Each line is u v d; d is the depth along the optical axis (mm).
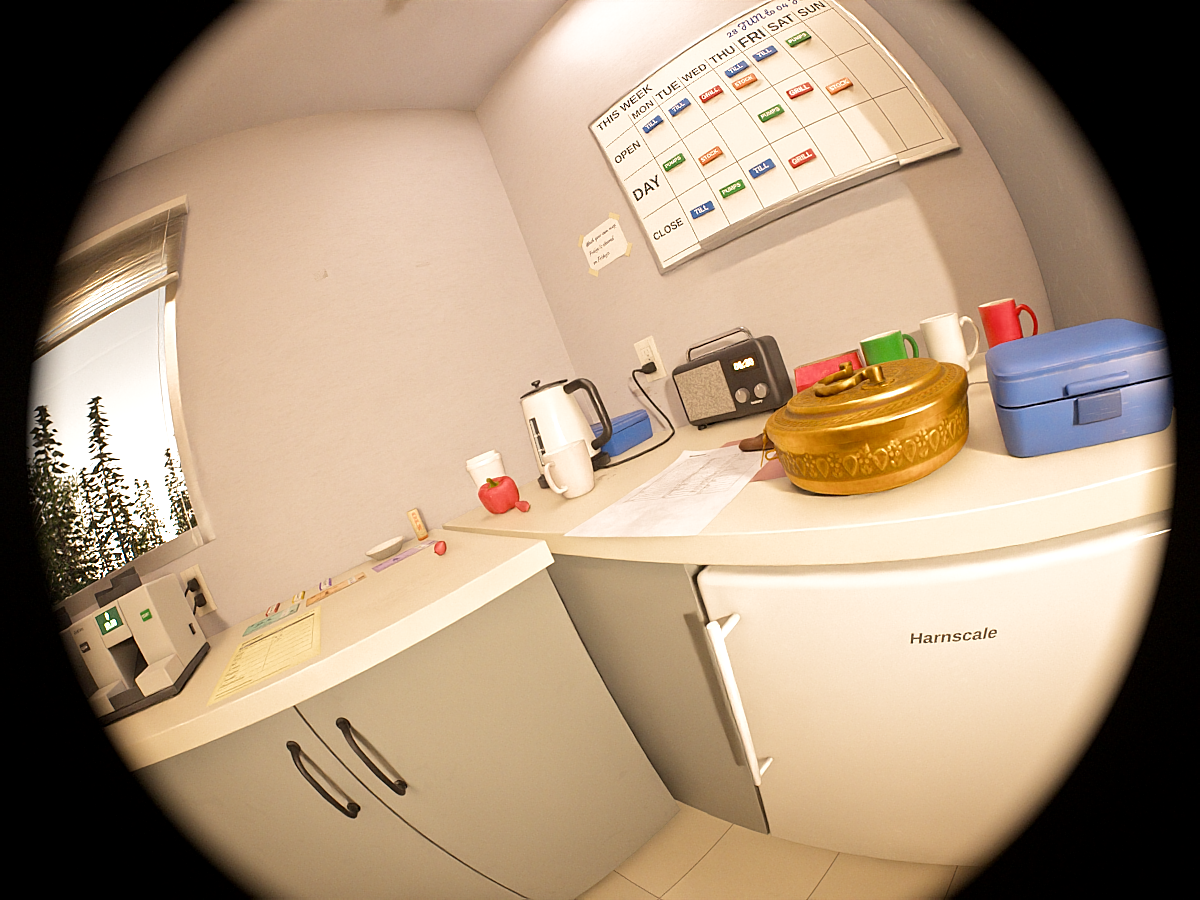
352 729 322
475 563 522
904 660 233
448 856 315
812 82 460
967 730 173
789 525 295
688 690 492
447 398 1031
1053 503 116
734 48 515
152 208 340
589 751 528
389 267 950
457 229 1106
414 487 936
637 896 420
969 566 185
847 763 297
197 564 504
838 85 422
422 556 674
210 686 241
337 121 801
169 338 504
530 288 1259
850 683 281
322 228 809
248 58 292
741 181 692
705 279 880
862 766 280
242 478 637
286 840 168
